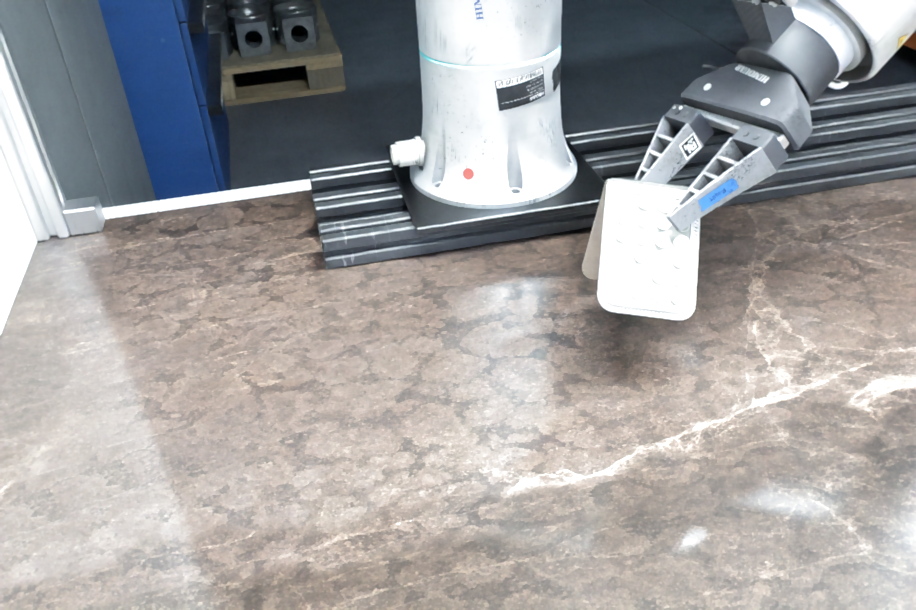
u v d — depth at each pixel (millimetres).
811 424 531
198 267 729
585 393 567
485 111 684
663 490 492
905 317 621
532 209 713
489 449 527
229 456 532
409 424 549
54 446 548
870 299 642
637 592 434
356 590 444
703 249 714
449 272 703
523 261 712
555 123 724
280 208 815
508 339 621
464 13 641
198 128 2090
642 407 552
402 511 488
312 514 489
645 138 856
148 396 586
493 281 688
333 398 575
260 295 687
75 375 610
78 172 1336
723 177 523
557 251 723
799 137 519
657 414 546
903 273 669
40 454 542
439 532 473
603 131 861
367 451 530
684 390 564
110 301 691
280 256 738
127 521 491
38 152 736
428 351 614
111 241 776
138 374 607
